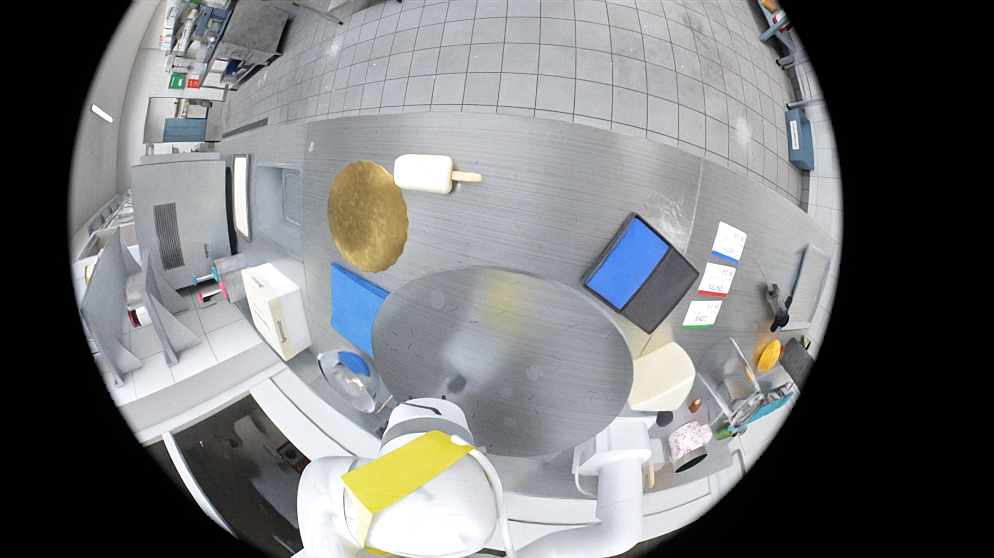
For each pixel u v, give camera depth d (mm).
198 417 190
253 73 2330
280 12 1554
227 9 1044
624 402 137
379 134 344
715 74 552
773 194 106
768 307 107
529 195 271
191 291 561
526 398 177
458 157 299
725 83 528
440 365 210
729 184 155
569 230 257
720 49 469
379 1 1296
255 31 1407
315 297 488
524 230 279
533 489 236
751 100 435
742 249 148
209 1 717
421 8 1180
